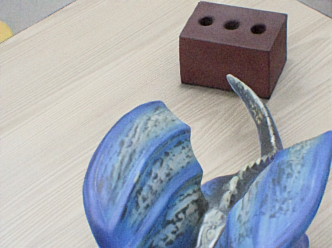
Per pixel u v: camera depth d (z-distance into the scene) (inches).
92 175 16.99
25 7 82.92
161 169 17.89
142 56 29.43
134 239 16.75
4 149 26.87
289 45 29.01
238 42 26.27
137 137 17.93
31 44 30.54
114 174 17.06
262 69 26.35
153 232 17.10
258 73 26.53
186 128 19.00
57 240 24.05
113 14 31.31
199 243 18.15
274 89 27.54
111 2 31.85
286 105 26.95
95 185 16.87
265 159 21.84
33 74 29.34
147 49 29.67
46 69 29.46
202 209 18.64
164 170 17.94
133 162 17.42
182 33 26.88
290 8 30.45
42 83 28.96
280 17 26.96
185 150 18.69
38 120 27.66
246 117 26.76
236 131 26.36
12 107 28.24
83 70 29.22
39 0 83.52
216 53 26.65
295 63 28.33
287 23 29.86
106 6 31.70
